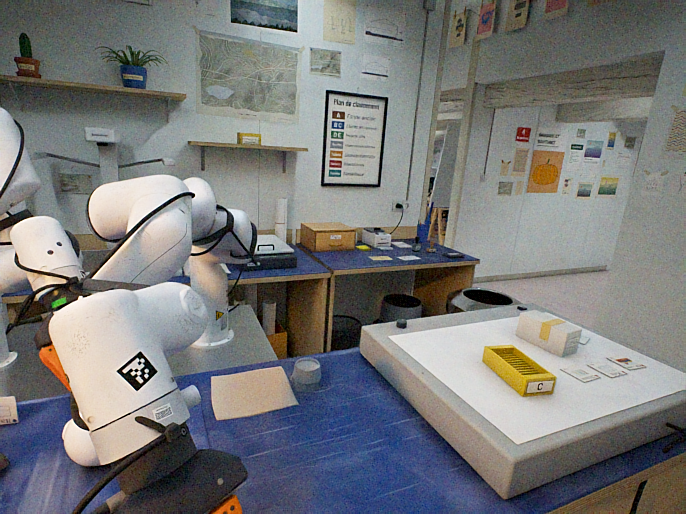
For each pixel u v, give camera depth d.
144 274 0.517
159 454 0.321
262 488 0.556
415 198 2.909
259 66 2.243
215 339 1.054
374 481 0.580
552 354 0.838
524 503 0.559
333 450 0.634
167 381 0.346
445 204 4.610
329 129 2.499
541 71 3.163
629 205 2.612
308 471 0.590
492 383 0.715
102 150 1.956
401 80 2.616
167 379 0.347
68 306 0.327
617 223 5.266
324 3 2.293
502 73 3.483
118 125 2.048
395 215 2.879
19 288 0.688
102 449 0.315
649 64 2.591
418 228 2.827
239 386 0.785
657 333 2.506
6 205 0.700
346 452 0.632
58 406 0.696
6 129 0.699
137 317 0.348
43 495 0.524
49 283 0.619
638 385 0.740
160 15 1.995
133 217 0.531
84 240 2.101
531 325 0.879
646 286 2.548
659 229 2.465
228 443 0.635
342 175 2.618
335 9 2.326
